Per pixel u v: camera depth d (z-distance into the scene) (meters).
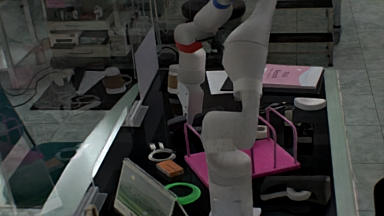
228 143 1.407
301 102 2.112
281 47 4.558
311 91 2.228
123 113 2.187
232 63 1.458
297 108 2.132
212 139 1.413
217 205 1.507
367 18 5.027
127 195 1.598
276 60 4.342
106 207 1.671
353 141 3.288
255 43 1.466
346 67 4.166
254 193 1.692
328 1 4.264
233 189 1.476
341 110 2.120
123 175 1.612
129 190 1.590
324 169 1.780
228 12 1.670
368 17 5.047
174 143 1.961
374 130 3.381
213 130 1.406
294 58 4.356
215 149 1.423
